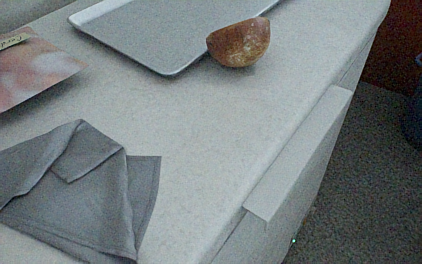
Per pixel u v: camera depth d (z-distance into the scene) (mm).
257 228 513
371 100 1719
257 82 492
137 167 387
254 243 544
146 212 345
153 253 316
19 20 713
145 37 588
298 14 629
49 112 460
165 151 404
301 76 498
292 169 396
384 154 1471
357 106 1691
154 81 502
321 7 645
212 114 447
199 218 339
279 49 551
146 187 367
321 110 465
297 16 624
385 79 1746
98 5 644
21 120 450
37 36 516
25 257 318
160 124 437
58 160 390
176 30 602
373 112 1657
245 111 449
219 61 494
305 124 447
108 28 613
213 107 457
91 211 344
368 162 1443
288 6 653
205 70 518
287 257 1167
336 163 1445
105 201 350
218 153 398
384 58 1682
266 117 439
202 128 429
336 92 491
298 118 441
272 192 374
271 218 356
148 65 497
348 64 558
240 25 447
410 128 1471
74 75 518
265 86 485
